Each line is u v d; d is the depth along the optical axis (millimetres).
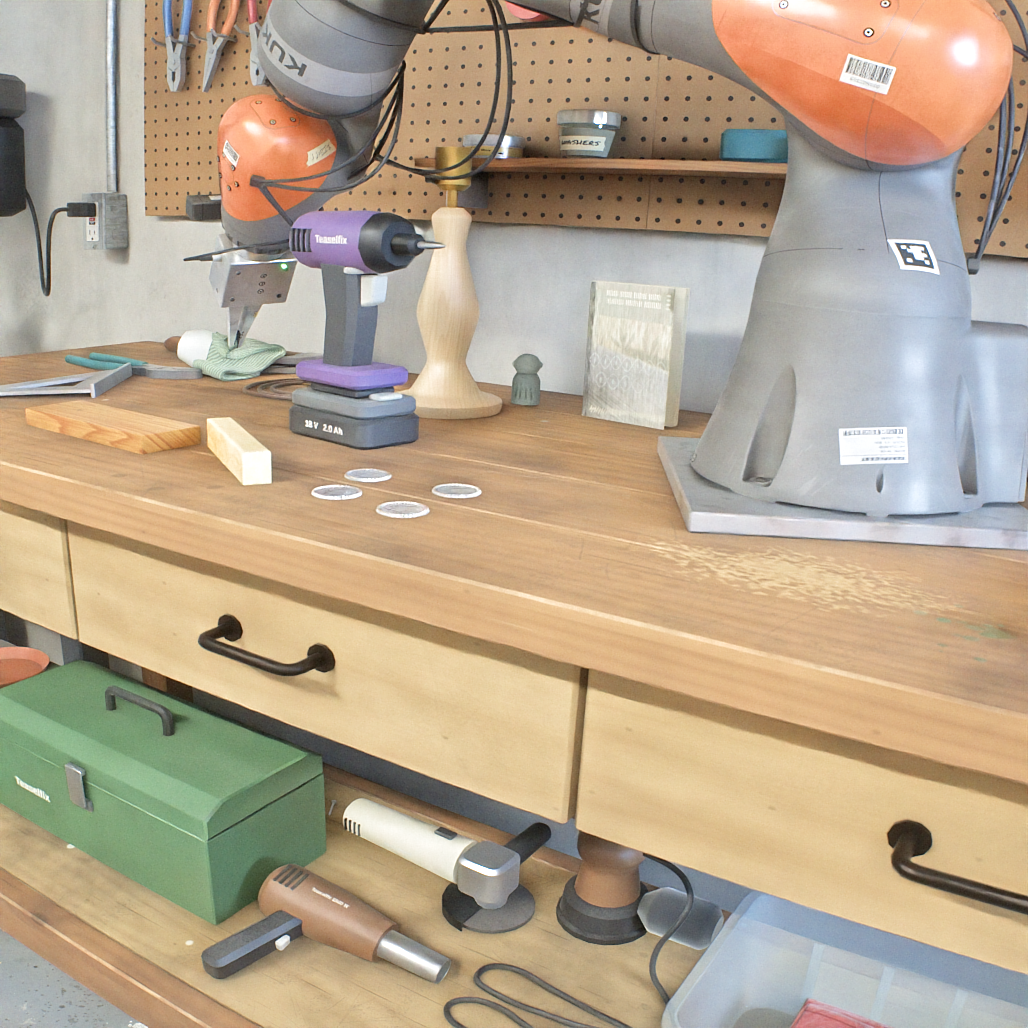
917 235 738
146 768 1252
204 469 845
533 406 1199
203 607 824
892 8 612
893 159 710
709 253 1170
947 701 476
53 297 1823
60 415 959
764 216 1101
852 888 583
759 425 772
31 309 1868
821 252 739
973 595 619
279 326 1545
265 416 1077
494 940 1231
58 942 1191
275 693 805
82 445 915
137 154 1615
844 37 628
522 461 920
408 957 1148
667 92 1118
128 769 1257
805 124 713
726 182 1113
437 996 1128
